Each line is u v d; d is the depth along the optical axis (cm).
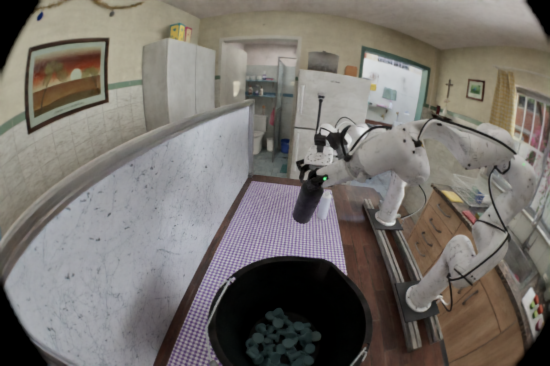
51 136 43.1
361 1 103.1
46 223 9.1
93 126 77.2
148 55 103.4
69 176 15.1
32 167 30.3
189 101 152.3
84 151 72.8
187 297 51.5
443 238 97.4
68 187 13.9
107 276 21.9
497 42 44.7
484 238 25.3
